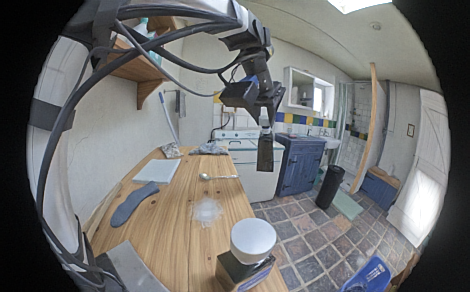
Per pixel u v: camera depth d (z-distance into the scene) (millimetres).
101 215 170
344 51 977
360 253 497
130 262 103
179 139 1500
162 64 724
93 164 214
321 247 775
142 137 600
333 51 1124
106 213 193
